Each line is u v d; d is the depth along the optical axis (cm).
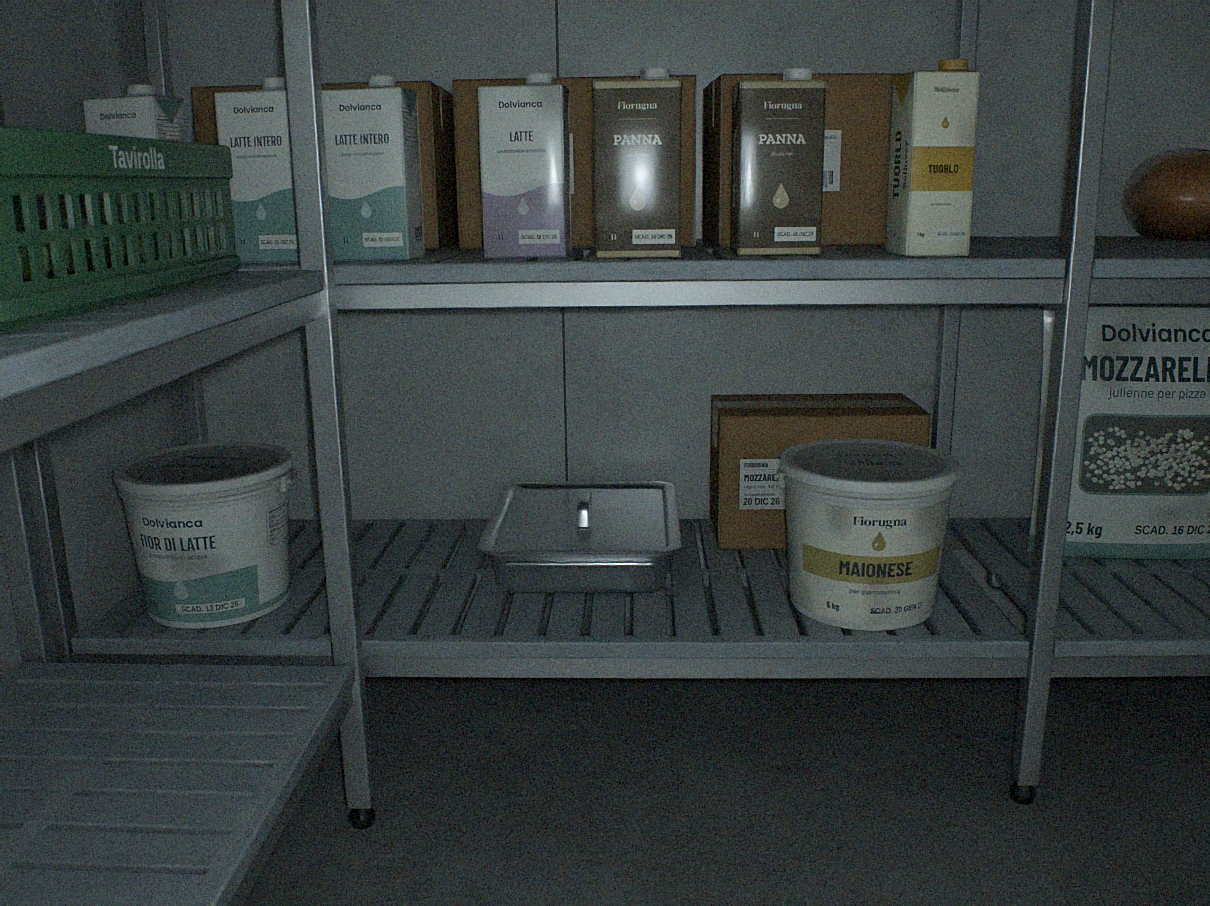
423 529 162.0
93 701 107.9
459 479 169.2
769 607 130.3
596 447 167.1
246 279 94.6
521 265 110.7
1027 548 148.4
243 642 122.9
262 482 125.2
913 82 106.9
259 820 87.3
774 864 114.4
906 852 115.9
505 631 124.4
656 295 111.5
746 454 147.5
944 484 118.6
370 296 112.6
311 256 105.4
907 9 149.1
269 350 165.0
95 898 77.2
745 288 110.9
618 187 111.1
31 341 56.8
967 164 108.7
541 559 133.7
